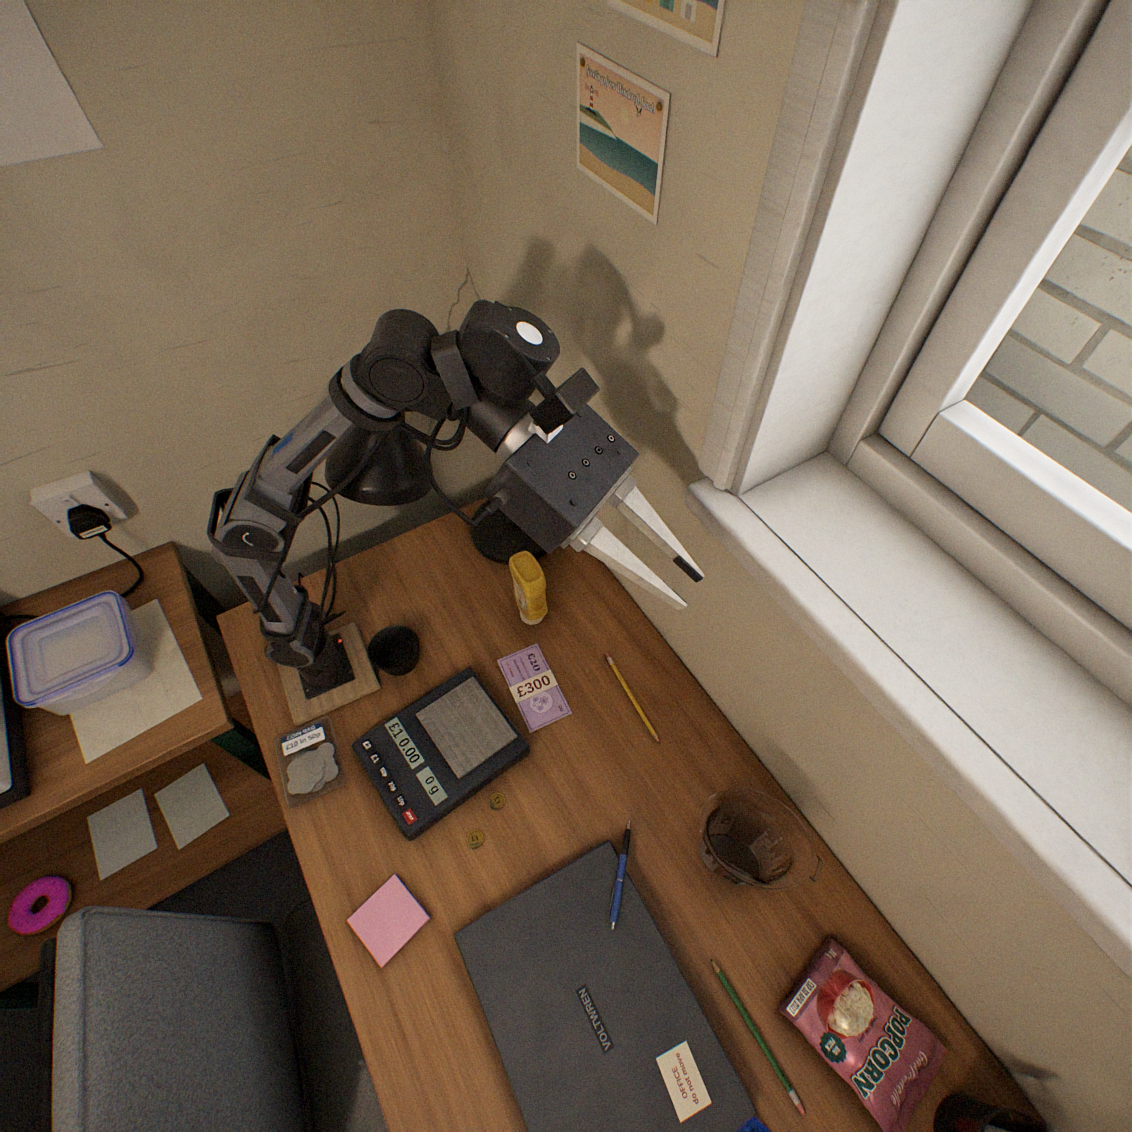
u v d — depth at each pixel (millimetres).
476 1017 737
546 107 658
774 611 716
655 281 631
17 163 685
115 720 929
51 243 748
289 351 999
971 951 679
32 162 691
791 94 400
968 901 643
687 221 552
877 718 637
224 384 980
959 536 617
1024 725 531
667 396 708
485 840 851
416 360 468
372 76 802
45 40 632
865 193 434
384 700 964
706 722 958
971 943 672
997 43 401
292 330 978
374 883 816
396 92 828
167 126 730
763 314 504
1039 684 554
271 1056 842
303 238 892
